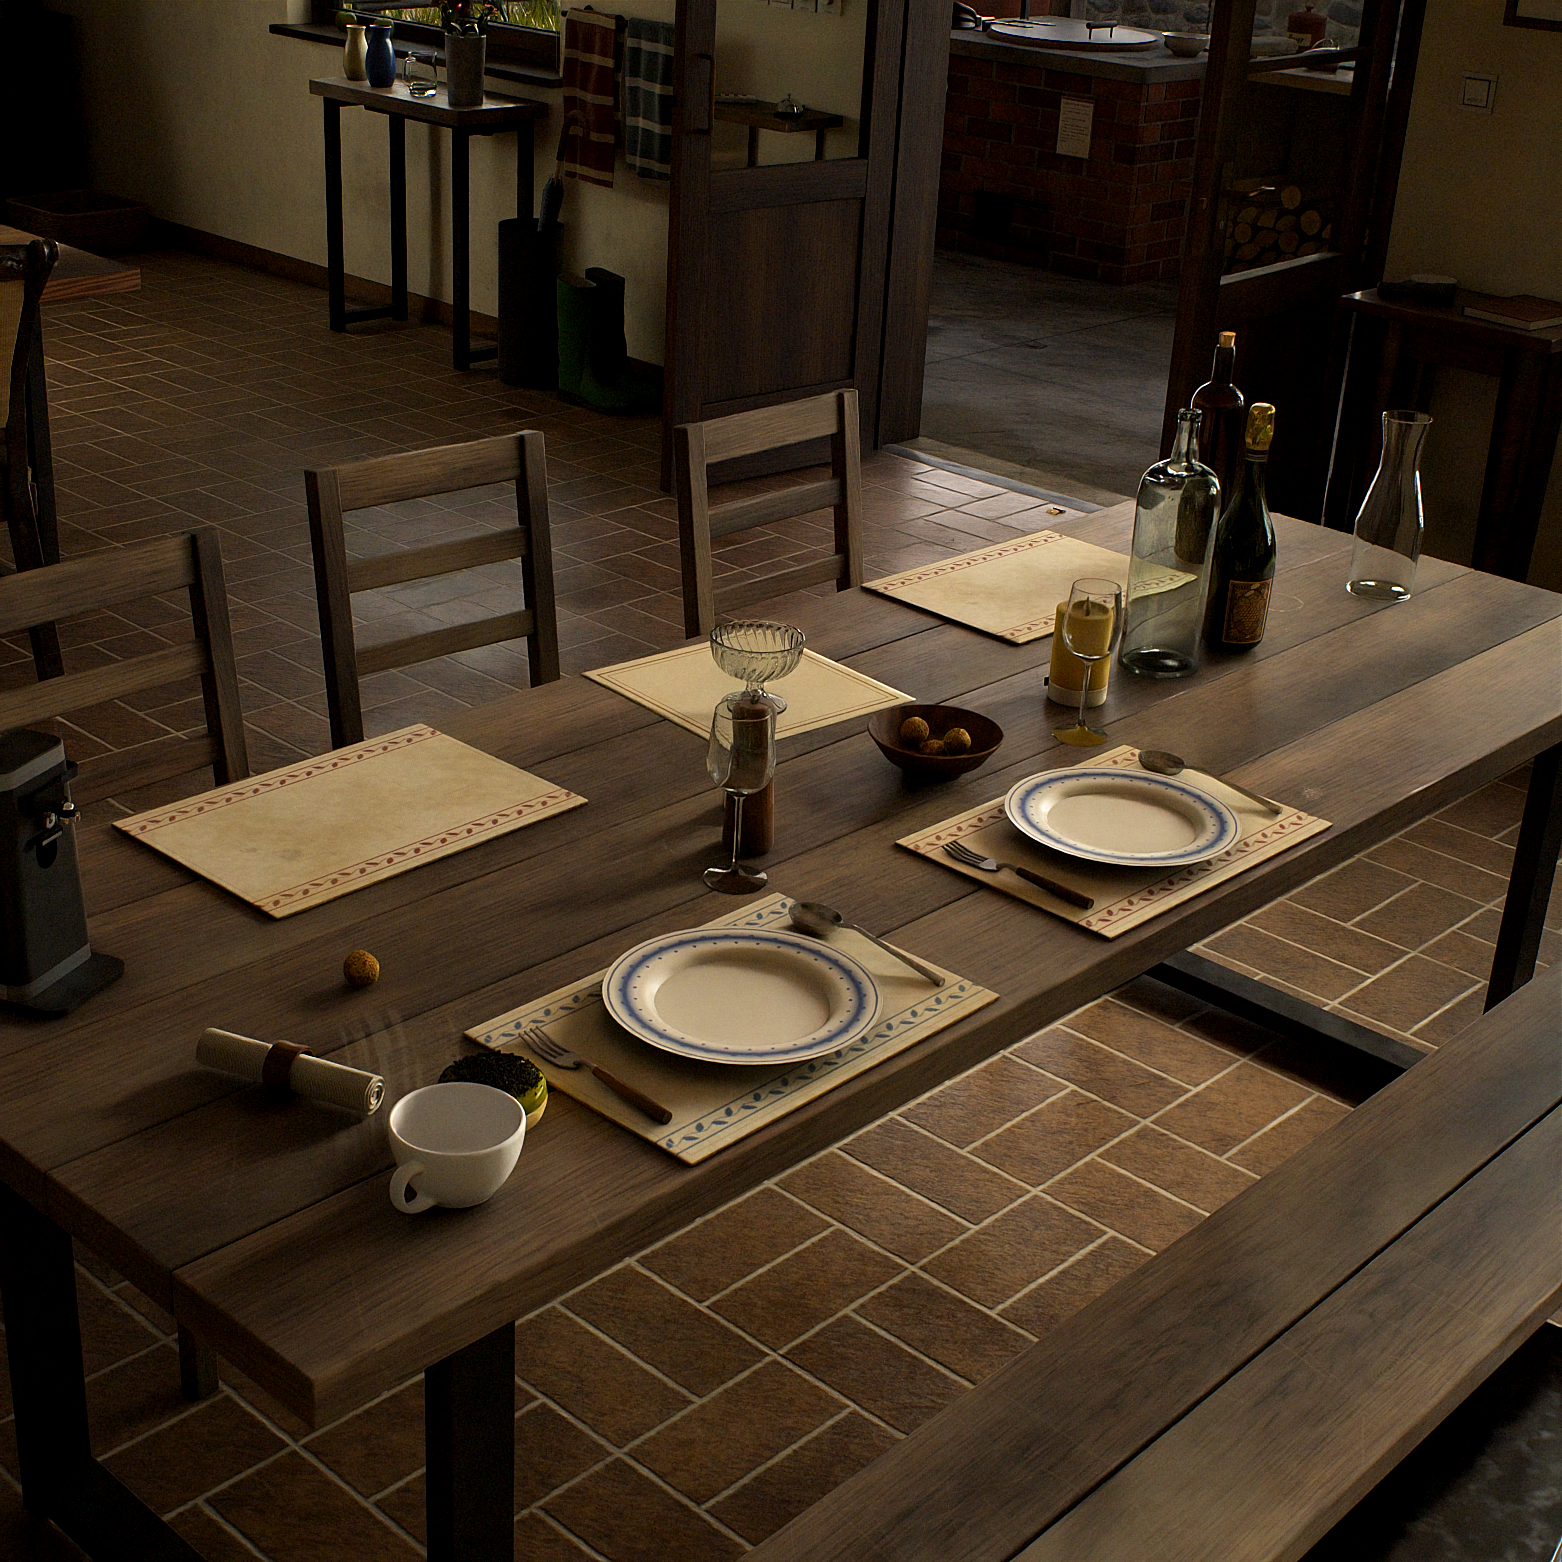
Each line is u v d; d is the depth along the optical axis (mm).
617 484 6242
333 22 7979
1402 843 4390
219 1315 1718
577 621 5262
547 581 3465
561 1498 2644
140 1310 2916
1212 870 2475
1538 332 4841
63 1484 2544
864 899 2382
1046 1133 3399
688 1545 2585
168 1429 2716
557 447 6536
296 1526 2581
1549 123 5011
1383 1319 2289
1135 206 8845
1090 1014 3729
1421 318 4965
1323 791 2696
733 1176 1946
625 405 6865
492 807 2528
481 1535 1967
